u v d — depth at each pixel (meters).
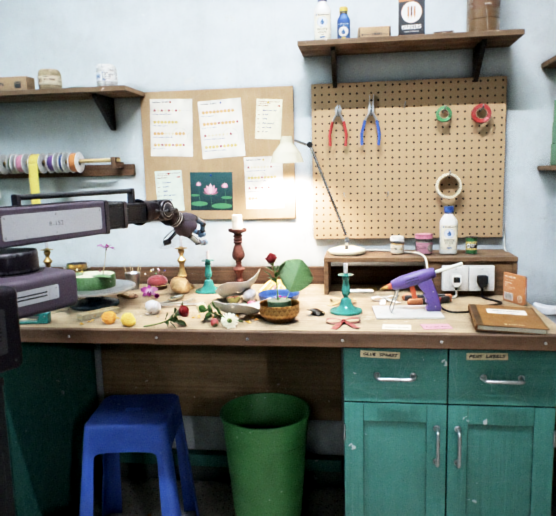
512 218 2.157
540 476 1.623
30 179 2.261
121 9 2.232
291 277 1.752
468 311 1.770
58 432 2.145
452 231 2.042
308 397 2.340
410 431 1.659
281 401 2.148
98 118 2.307
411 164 2.154
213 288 2.161
